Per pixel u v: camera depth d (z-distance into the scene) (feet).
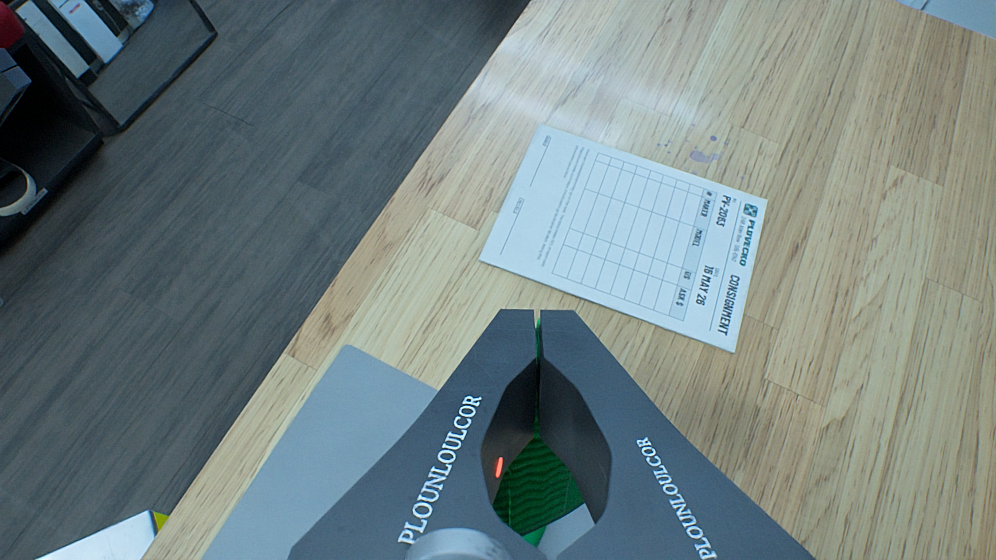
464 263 1.446
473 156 1.580
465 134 1.609
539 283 1.432
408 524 0.359
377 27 5.807
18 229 4.712
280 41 5.679
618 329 1.391
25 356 4.296
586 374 0.474
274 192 4.970
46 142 4.819
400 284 1.416
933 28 1.869
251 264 4.684
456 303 1.401
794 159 1.622
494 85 1.686
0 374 4.232
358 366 1.324
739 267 1.467
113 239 4.724
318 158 5.131
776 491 1.251
